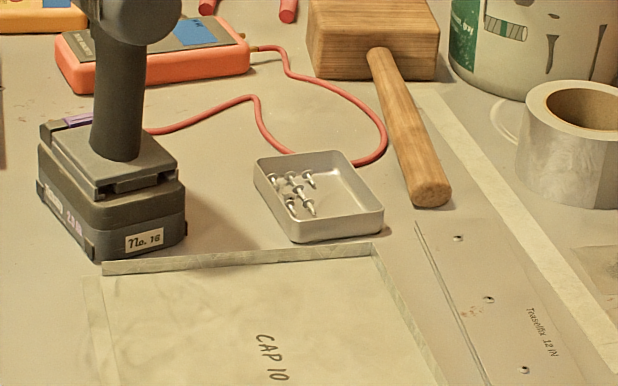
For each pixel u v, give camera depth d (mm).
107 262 910
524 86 1198
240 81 1202
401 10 1227
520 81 1197
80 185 927
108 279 912
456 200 1045
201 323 876
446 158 1104
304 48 1277
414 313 906
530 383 833
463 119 1170
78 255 936
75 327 862
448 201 1043
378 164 1086
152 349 848
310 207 1002
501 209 1037
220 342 860
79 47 1161
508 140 1142
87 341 850
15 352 834
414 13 1225
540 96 1077
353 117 1157
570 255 987
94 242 919
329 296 915
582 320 912
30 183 1017
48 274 912
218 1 1365
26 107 1127
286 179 1042
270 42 1283
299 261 951
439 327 894
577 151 1026
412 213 1022
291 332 876
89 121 974
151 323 872
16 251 934
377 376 842
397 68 1179
